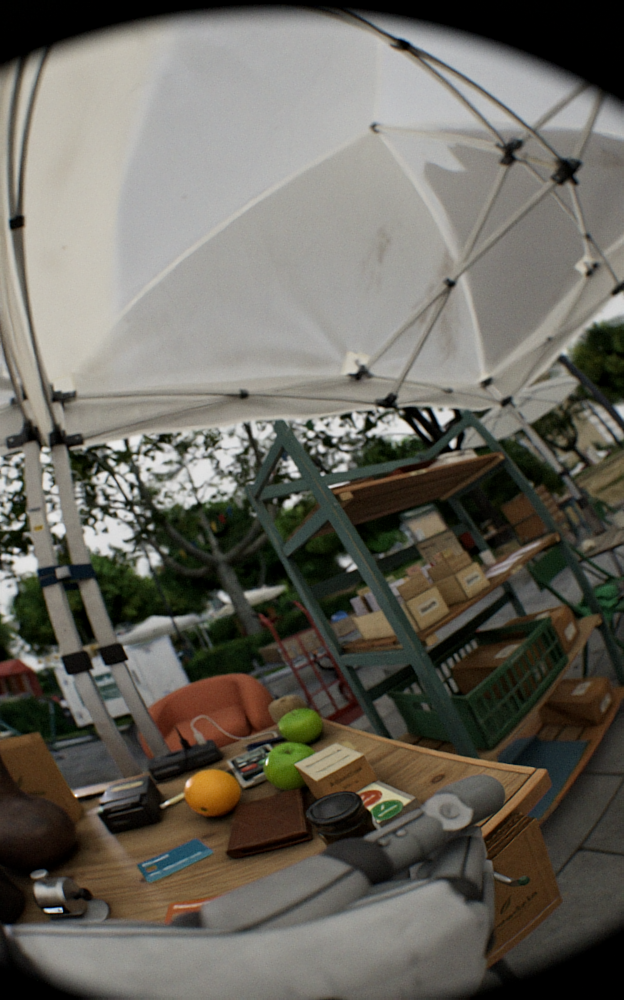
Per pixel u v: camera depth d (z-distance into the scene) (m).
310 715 0.506
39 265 0.578
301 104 0.397
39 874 0.099
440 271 1.390
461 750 0.456
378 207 1.006
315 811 0.167
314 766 0.292
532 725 0.806
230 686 2.258
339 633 3.555
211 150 0.499
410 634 0.541
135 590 21.432
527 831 0.113
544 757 0.600
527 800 0.149
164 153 0.441
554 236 1.004
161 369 1.226
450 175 0.854
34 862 0.145
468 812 0.060
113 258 0.732
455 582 0.672
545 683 0.577
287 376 1.539
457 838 0.058
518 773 0.185
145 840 0.244
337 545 31.860
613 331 14.232
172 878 0.160
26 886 0.105
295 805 0.268
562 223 0.890
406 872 0.065
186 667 5.063
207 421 1.248
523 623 0.750
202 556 7.381
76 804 0.346
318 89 0.329
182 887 0.145
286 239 0.995
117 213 0.579
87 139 0.283
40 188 0.354
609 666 0.949
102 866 0.177
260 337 1.313
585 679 0.737
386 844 0.052
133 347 1.091
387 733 0.704
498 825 0.134
